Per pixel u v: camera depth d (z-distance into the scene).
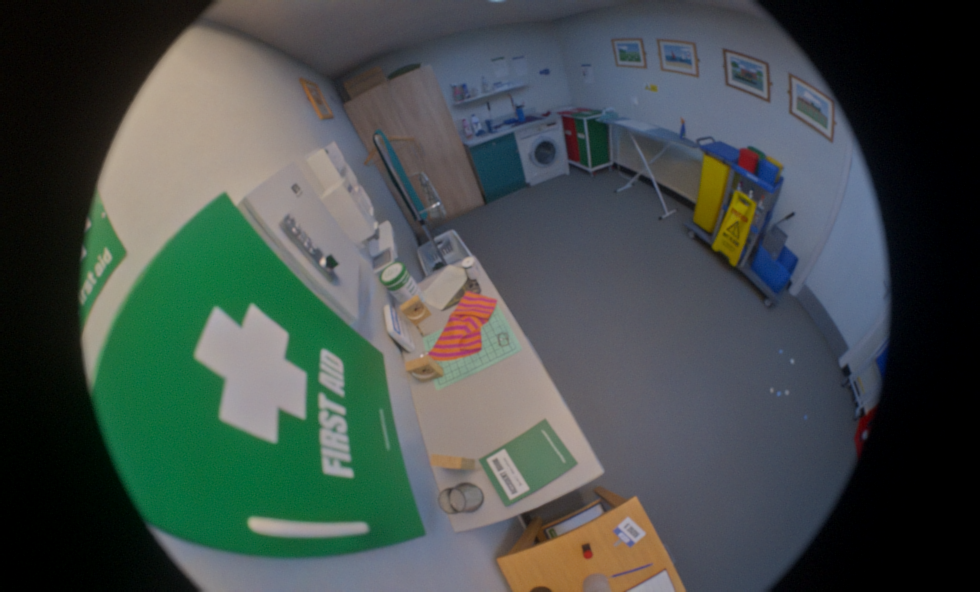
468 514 0.483
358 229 0.809
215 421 0.089
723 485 0.694
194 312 0.103
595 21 1.341
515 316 1.943
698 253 1.719
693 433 0.996
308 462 0.159
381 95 1.790
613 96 2.106
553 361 1.621
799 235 0.803
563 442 0.544
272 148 0.449
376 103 1.832
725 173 1.105
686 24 0.572
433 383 0.761
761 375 0.937
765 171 0.739
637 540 0.384
